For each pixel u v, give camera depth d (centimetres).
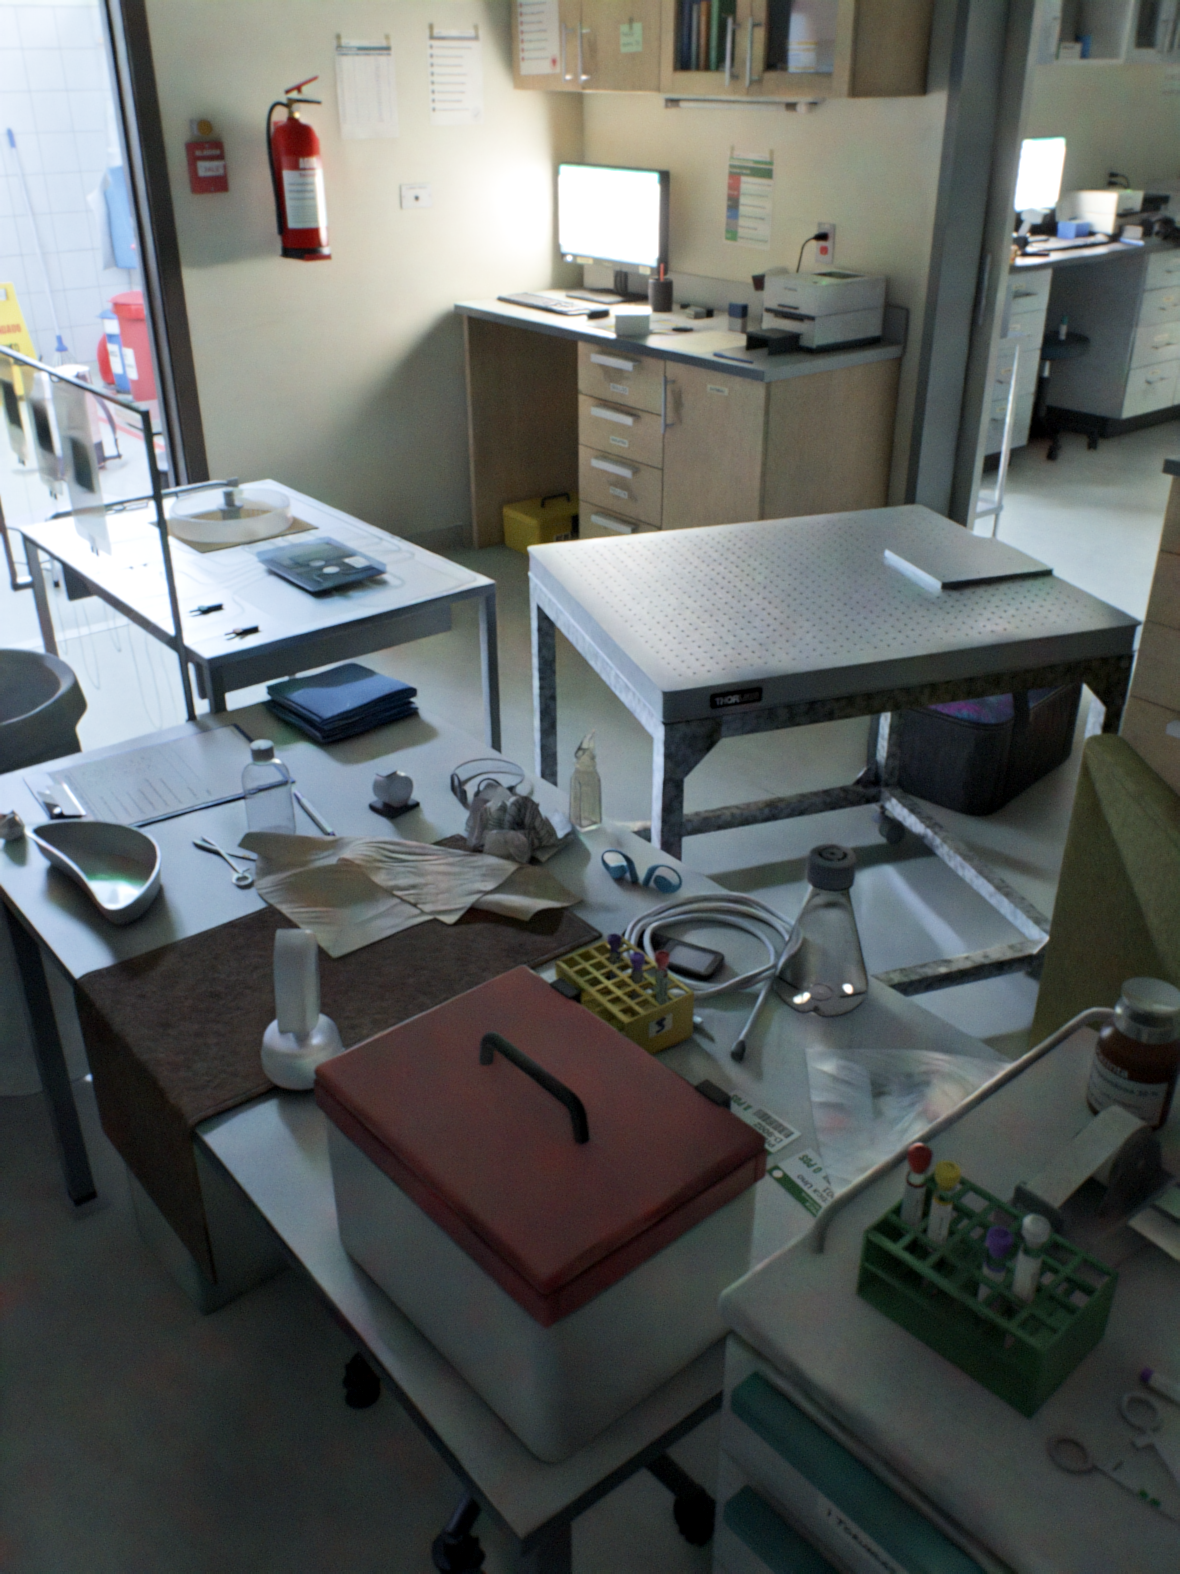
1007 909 284.4
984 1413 82.1
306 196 417.6
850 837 329.2
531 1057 111.4
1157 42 632.7
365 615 228.3
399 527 502.1
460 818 185.7
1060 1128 103.8
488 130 466.4
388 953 157.1
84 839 177.9
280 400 454.5
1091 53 631.4
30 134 732.3
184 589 239.8
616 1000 144.5
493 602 244.1
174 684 410.9
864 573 260.7
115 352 751.4
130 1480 181.2
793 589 253.0
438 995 150.1
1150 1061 99.7
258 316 439.3
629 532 439.8
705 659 223.9
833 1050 142.0
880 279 398.0
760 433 386.3
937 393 409.5
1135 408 661.5
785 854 322.3
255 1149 129.6
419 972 153.8
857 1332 87.3
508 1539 97.3
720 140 441.5
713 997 150.3
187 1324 203.5
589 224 480.6
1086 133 668.9
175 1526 175.5
